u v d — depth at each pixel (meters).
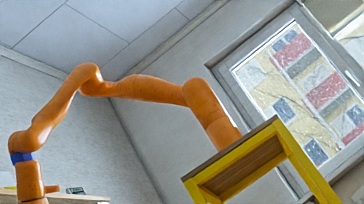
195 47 2.884
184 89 1.312
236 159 1.108
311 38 2.826
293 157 1.386
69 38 2.344
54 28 2.223
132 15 2.538
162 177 2.613
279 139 1.248
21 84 2.055
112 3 2.367
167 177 2.606
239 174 1.298
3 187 1.336
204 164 1.086
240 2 2.934
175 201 2.544
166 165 2.635
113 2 2.367
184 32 2.928
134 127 2.772
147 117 2.777
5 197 1.270
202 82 1.325
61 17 2.202
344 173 2.376
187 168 2.601
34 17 2.087
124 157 2.517
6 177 1.374
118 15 2.464
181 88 1.390
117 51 2.682
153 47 2.885
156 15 2.674
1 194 1.245
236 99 2.804
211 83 2.766
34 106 2.035
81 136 2.247
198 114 1.280
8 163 1.607
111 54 2.666
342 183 2.388
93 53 2.555
